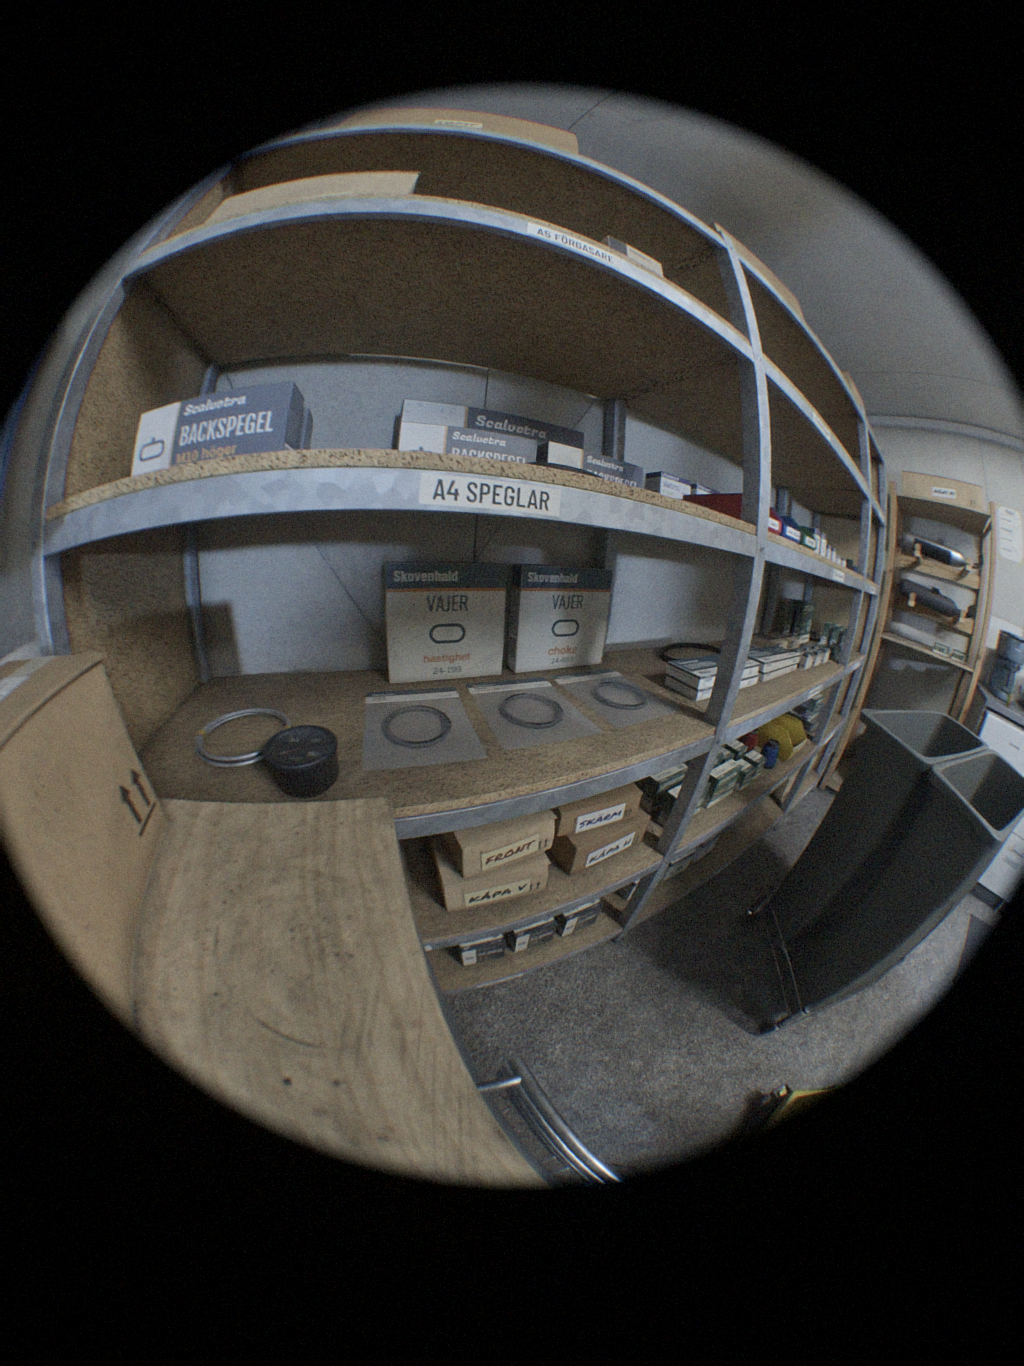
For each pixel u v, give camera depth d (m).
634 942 0.758
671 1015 0.466
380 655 0.731
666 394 0.641
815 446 0.636
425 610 0.639
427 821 0.347
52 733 0.050
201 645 0.519
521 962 0.631
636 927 0.816
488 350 0.535
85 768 0.075
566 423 0.744
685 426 0.813
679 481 0.738
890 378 0.625
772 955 0.563
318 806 0.242
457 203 0.151
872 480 0.977
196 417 0.220
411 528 0.683
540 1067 0.348
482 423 0.583
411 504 0.256
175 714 0.392
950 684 0.826
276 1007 0.068
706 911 0.831
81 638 0.172
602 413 0.771
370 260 0.232
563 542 0.832
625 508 0.336
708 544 0.402
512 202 0.275
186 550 0.449
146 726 0.308
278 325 0.323
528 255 0.254
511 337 0.483
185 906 0.099
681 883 0.876
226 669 0.586
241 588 0.564
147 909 0.074
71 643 0.151
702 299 0.505
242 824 0.195
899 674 1.195
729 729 0.564
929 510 0.791
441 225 0.187
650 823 0.744
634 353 0.490
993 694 0.425
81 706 0.085
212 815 0.190
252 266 0.153
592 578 0.773
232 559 0.540
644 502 0.348
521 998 0.580
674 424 0.818
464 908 0.500
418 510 0.261
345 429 0.564
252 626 0.594
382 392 0.567
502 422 0.598
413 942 0.143
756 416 0.397
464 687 0.662
